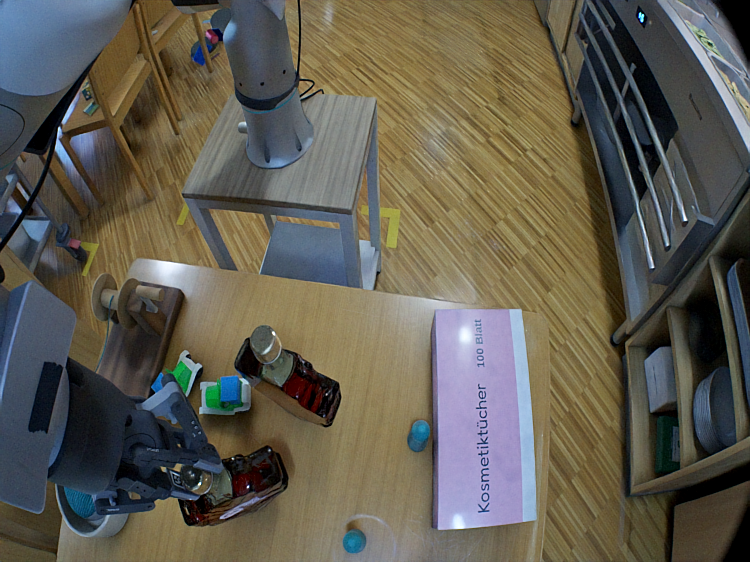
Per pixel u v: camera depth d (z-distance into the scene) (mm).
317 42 2182
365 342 534
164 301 560
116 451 202
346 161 801
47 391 140
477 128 1754
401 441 472
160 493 275
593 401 1164
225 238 1566
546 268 1405
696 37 669
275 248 1214
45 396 138
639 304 1108
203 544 422
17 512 473
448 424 425
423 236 1501
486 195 1572
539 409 472
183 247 1565
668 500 951
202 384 497
